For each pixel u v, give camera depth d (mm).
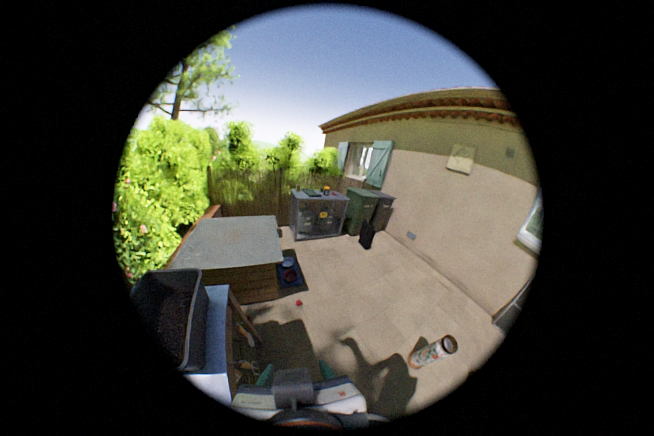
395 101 1948
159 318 151
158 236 747
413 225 2309
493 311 830
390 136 2586
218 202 1677
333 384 68
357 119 3304
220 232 956
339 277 1535
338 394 54
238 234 997
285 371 71
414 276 1687
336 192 2411
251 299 952
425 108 1607
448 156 1580
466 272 1373
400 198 2555
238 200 1829
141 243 500
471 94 796
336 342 836
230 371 191
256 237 1020
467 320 909
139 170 488
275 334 809
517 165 652
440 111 1434
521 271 604
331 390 60
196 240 782
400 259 2049
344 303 1210
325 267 1656
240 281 815
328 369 107
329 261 1774
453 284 1529
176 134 1032
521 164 595
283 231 2249
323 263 1718
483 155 1077
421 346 763
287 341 780
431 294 1367
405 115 2018
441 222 1809
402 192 2500
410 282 1569
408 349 757
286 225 2484
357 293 1347
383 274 1678
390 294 1366
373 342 847
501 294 800
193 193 1468
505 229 893
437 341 551
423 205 2104
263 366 555
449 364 518
